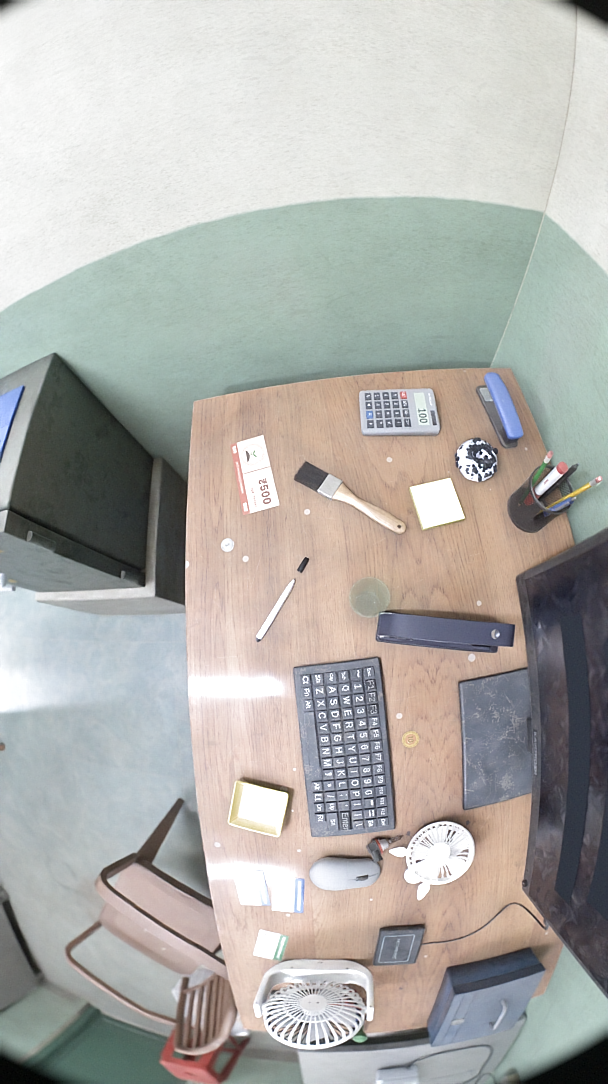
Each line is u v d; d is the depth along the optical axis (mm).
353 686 501
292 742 502
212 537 628
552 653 337
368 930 359
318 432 661
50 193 310
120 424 920
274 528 615
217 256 502
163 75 182
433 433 615
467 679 490
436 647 509
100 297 537
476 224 423
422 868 378
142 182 344
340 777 459
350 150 324
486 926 316
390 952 319
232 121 272
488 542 550
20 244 375
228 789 488
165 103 226
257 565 600
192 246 476
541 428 613
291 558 595
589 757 234
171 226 431
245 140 305
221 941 375
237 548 614
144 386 802
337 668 518
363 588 561
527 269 490
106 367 718
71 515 695
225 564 609
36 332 571
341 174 365
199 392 851
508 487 572
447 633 451
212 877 433
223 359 752
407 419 621
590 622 266
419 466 610
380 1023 232
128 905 497
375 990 288
